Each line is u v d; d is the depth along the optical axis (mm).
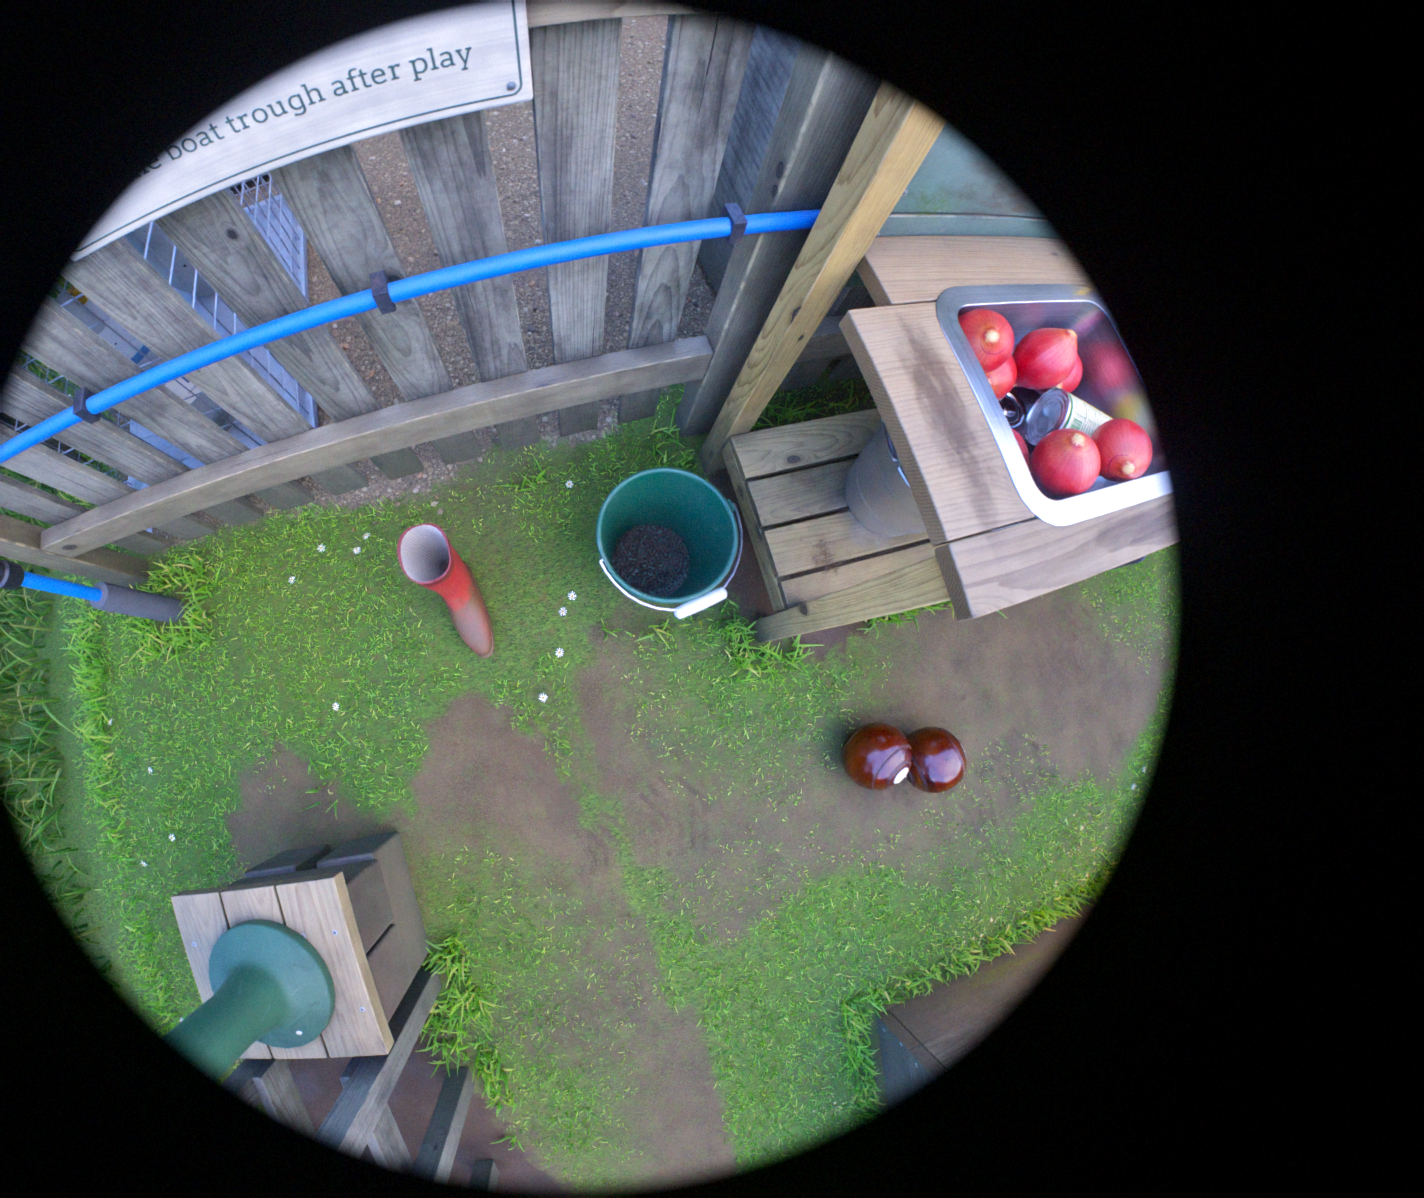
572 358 742
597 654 965
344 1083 550
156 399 557
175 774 936
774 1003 842
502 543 1006
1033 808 888
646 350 749
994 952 837
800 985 847
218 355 465
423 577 825
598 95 353
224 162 282
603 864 899
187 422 623
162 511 759
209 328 494
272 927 595
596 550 1000
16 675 977
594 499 1018
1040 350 446
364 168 1206
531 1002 854
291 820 920
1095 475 393
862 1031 815
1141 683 923
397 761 937
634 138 1201
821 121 367
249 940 581
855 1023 816
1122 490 403
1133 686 923
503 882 896
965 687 938
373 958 653
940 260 453
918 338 434
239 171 294
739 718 940
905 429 418
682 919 878
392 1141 564
